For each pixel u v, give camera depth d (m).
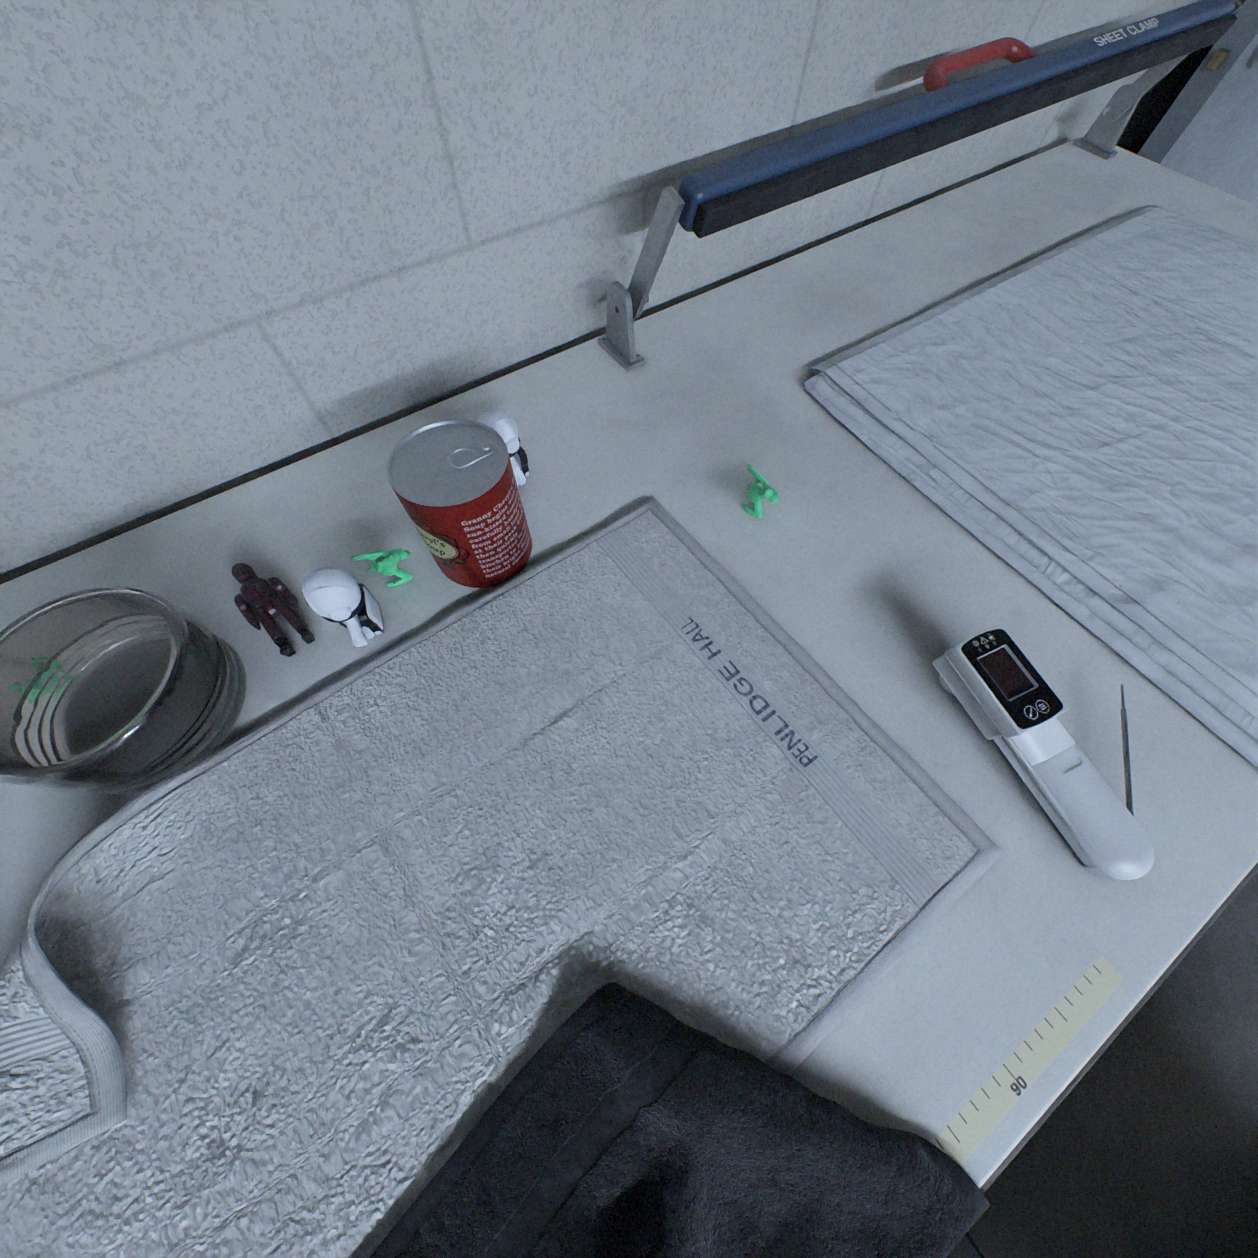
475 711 0.398
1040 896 0.348
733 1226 0.270
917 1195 0.273
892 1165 0.273
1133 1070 1.014
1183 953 0.335
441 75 0.389
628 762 0.383
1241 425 0.541
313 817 0.364
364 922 0.335
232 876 0.346
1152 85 0.737
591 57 0.432
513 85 0.417
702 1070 0.284
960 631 0.437
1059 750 0.357
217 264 0.398
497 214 0.481
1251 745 0.391
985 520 0.484
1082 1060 0.308
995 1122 0.295
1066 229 0.723
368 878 0.347
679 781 0.377
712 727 0.395
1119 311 0.627
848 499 0.501
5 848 0.357
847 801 0.371
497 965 0.324
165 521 0.484
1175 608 0.441
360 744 0.386
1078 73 0.564
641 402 0.561
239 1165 0.282
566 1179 0.277
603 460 0.522
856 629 0.438
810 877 0.348
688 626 0.432
